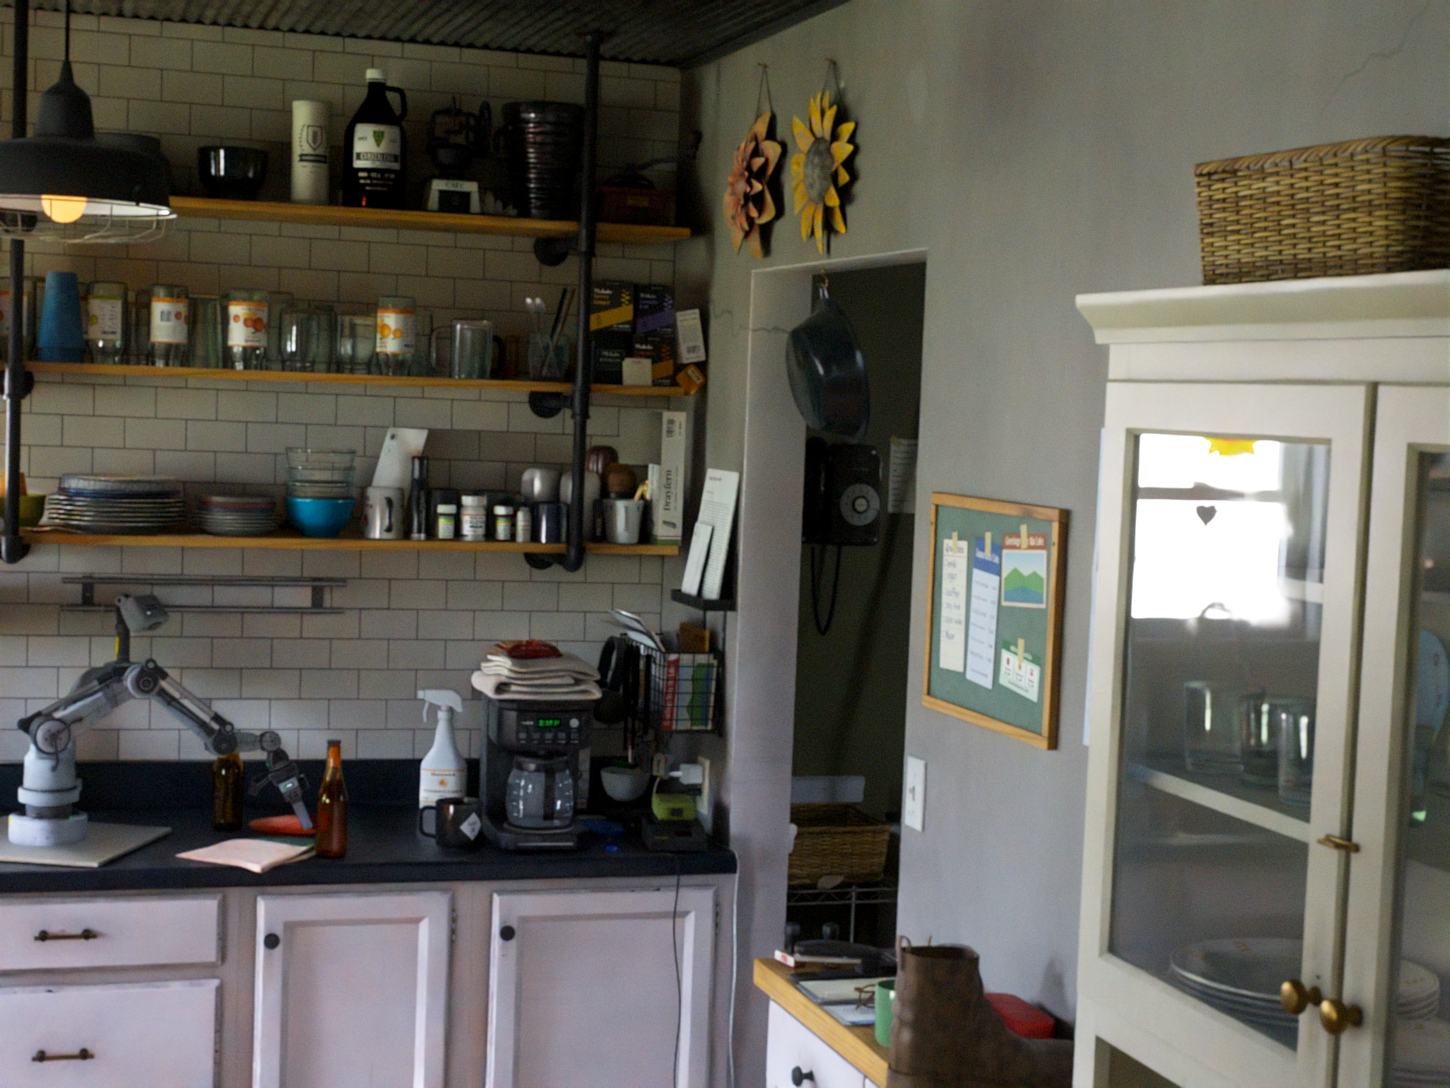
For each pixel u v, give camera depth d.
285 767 4.575
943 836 3.585
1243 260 2.227
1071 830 3.158
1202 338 2.216
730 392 4.679
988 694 3.405
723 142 4.755
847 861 4.956
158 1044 4.257
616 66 5.014
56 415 4.718
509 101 4.950
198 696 4.848
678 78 5.058
